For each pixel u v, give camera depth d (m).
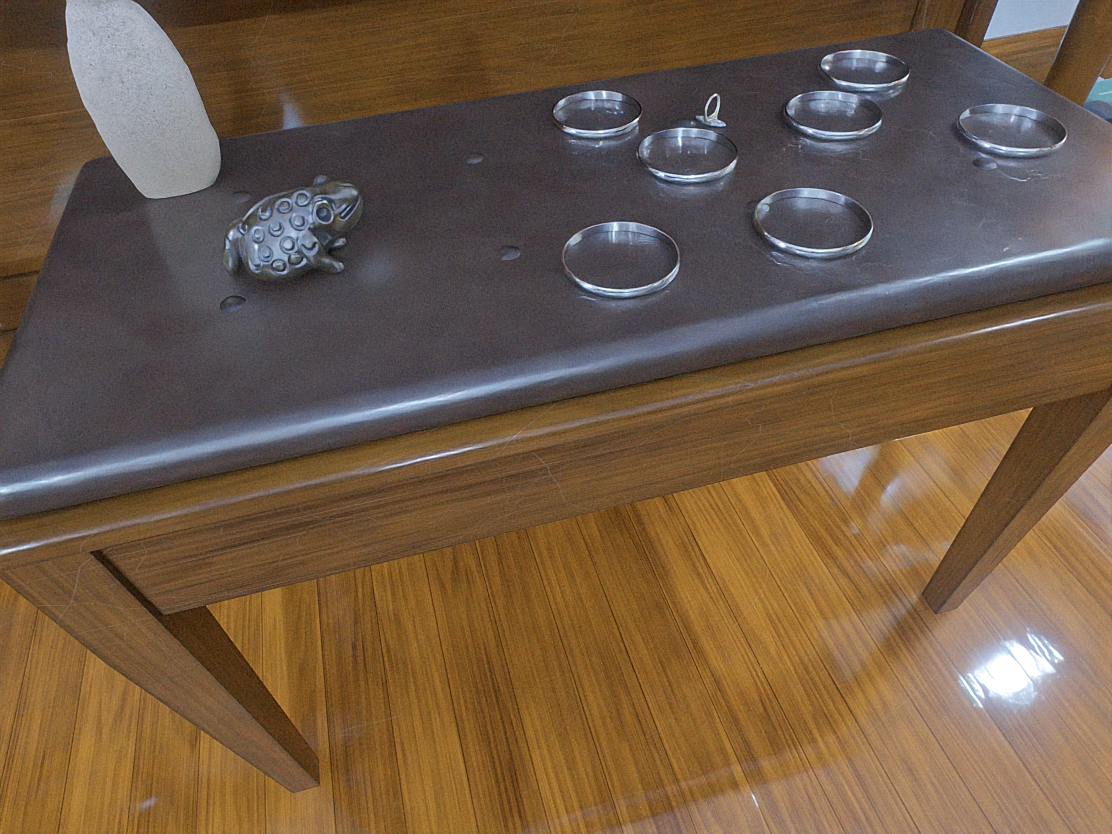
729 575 0.820
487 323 0.379
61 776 0.705
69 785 0.699
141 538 0.348
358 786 0.687
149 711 0.745
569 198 0.459
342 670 0.765
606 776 0.682
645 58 0.888
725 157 0.485
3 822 0.679
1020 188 0.443
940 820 0.645
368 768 0.697
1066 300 0.415
